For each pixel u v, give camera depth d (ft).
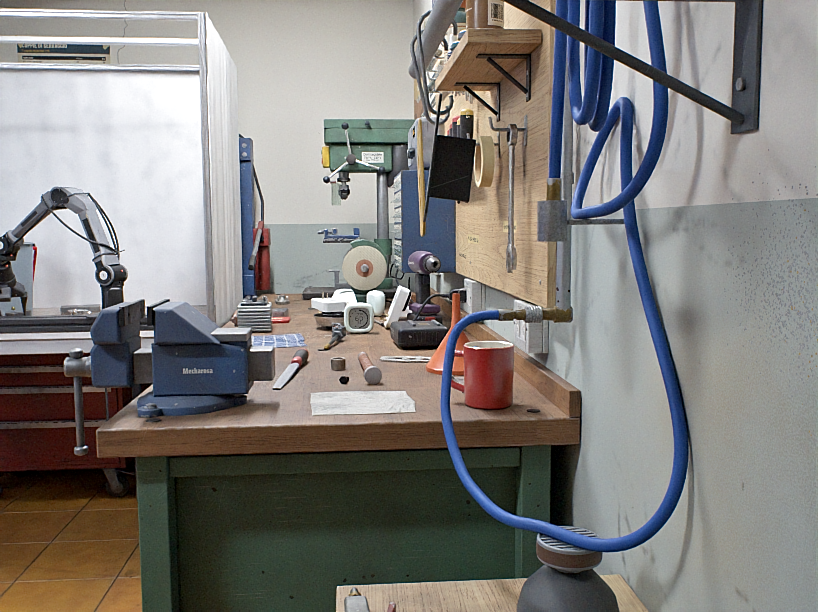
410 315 6.986
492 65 4.330
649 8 2.488
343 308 7.265
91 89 10.002
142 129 10.110
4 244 8.103
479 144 5.206
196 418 3.810
